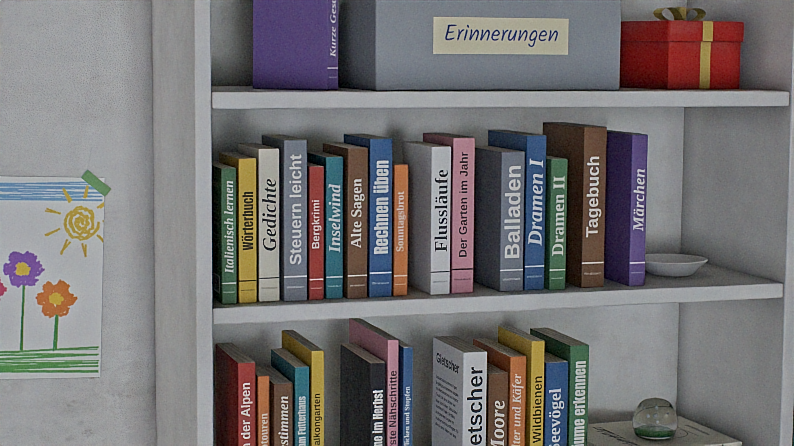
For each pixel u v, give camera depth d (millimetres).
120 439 2390
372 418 2183
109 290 2361
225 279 2094
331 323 2453
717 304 2516
